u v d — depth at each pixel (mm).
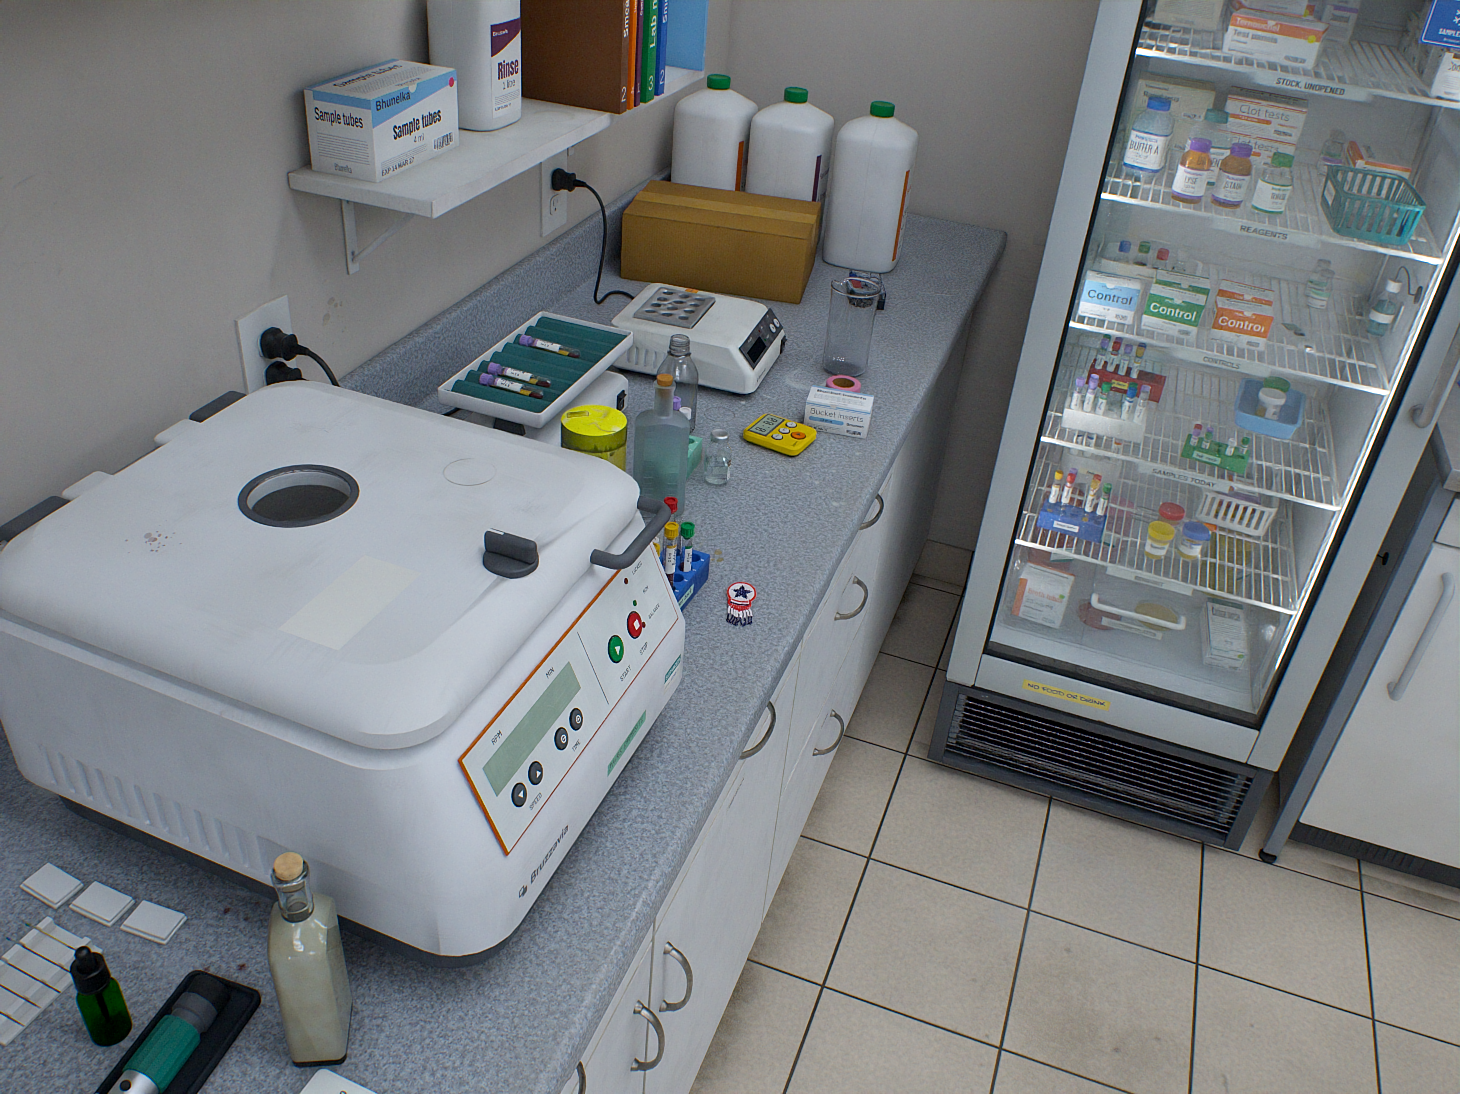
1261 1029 1950
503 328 1818
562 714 903
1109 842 2278
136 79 1064
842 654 1995
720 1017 1758
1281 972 2050
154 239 1136
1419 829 2112
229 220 1227
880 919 2086
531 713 869
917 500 2486
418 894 814
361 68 1366
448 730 802
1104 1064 1877
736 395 1744
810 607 1345
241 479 961
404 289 1573
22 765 938
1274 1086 1863
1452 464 1754
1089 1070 1866
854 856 2201
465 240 1688
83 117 1020
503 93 1467
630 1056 1242
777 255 2010
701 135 2175
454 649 813
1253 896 2190
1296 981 2036
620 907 971
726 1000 1771
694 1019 1551
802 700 1717
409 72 1338
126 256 1108
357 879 832
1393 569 1909
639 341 1734
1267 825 2346
